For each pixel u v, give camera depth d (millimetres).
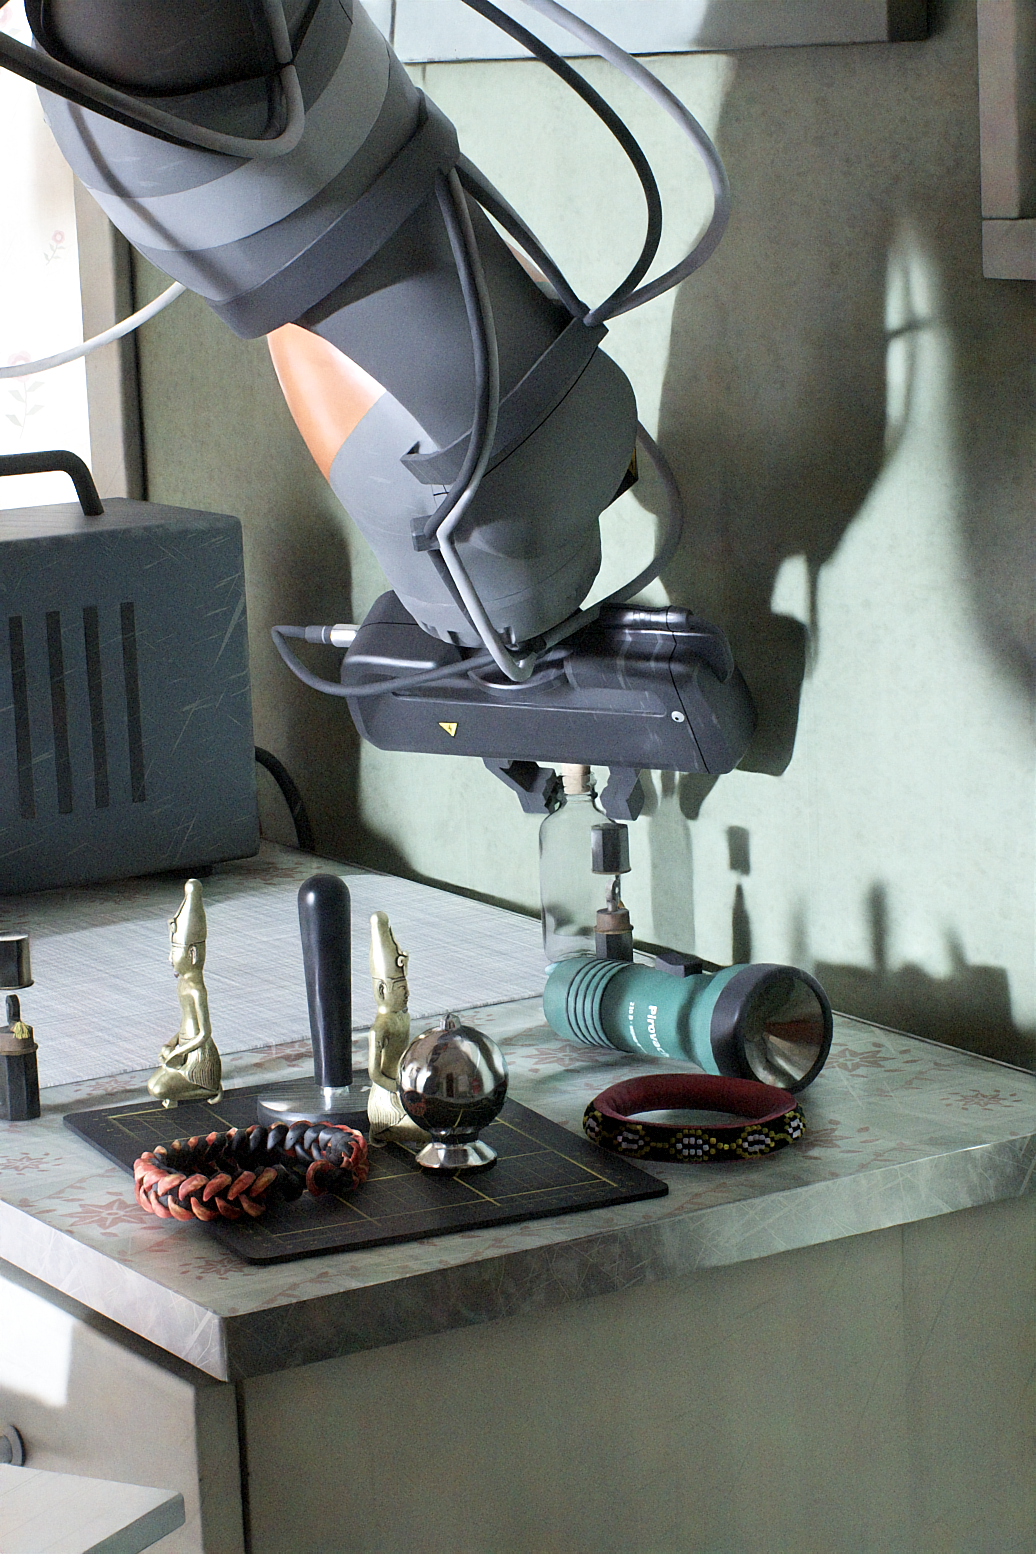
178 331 2359
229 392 2313
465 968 1940
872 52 1747
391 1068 1613
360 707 1914
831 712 1840
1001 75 1651
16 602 2100
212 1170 1582
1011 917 1744
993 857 1749
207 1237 1522
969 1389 1627
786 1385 1576
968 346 1717
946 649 1759
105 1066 1781
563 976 1781
